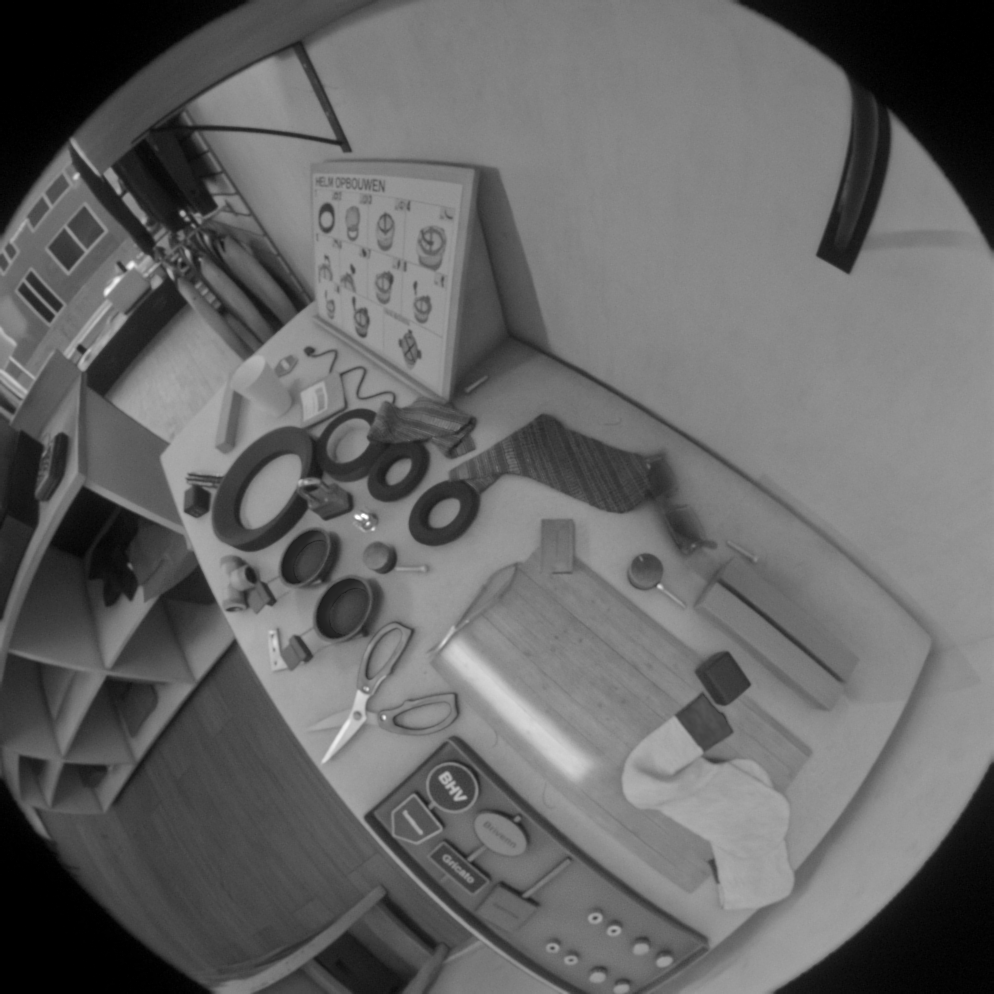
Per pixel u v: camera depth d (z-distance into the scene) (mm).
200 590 1261
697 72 147
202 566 576
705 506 452
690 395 445
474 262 469
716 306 319
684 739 349
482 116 299
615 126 233
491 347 608
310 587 518
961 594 250
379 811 381
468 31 203
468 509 493
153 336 2786
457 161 380
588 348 527
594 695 395
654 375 469
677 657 391
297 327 777
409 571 498
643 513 466
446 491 512
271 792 1124
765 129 154
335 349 708
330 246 604
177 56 58
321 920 889
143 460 943
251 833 1063
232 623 522
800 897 233
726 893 263
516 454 519
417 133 370
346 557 525
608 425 522
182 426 2043
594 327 481
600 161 274
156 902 889
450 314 487
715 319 332
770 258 239
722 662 346
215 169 850
